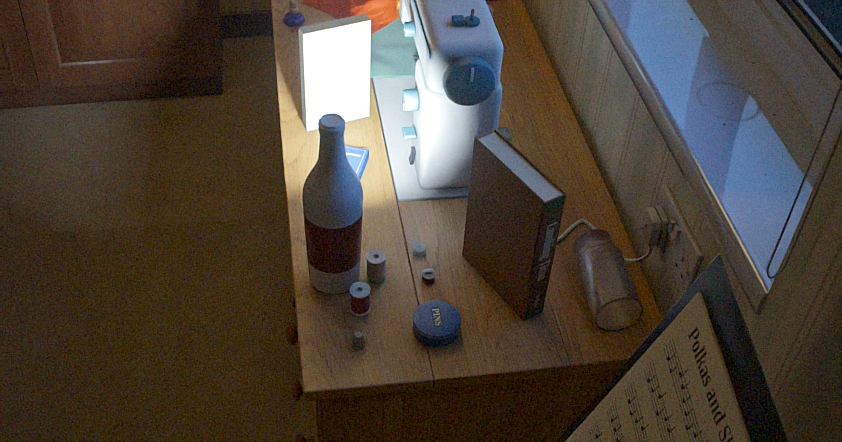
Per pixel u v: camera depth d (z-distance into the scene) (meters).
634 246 1.499
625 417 0.894
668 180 1.346
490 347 1.303
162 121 2.856
